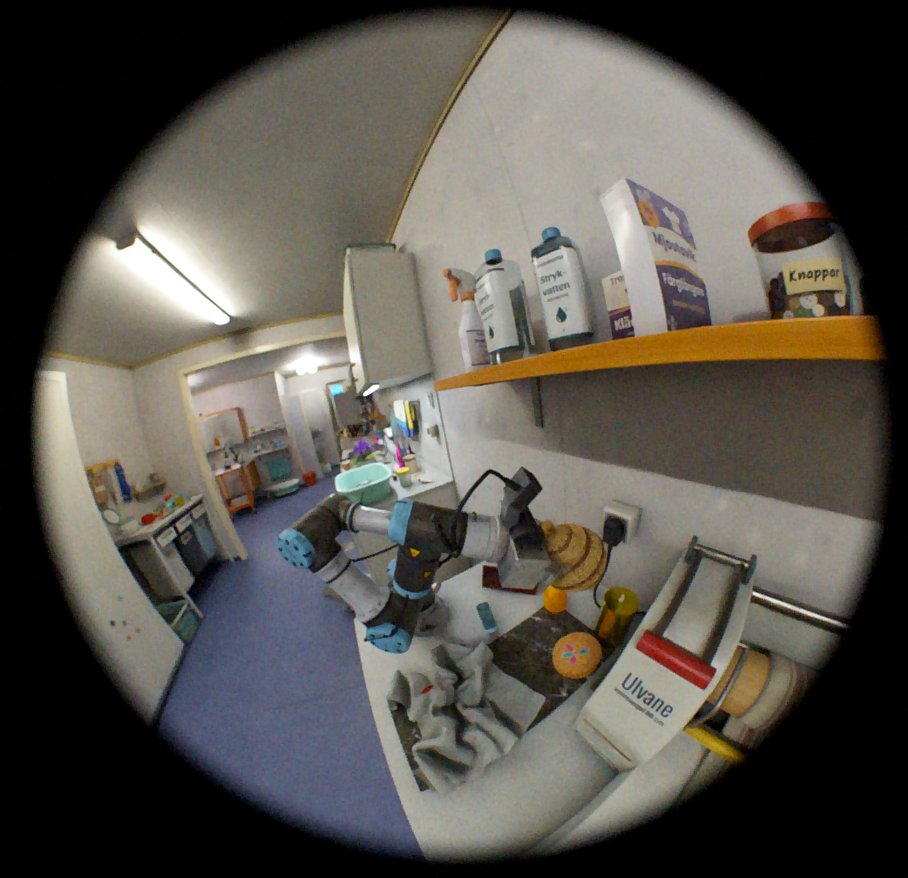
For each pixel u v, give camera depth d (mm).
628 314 250
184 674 527
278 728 473
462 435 1002
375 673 368
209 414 3057
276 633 1066
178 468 1512
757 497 188
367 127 435
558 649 359
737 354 92
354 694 744
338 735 519
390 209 961
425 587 306
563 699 267
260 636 1012
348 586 340
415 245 929
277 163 444
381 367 990
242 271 988
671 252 134
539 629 439
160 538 934
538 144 288
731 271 159
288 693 676
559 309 324
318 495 3695
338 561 348
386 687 335
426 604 479
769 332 70
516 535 275
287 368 3961
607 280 261
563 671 311
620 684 162
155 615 591
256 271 1059
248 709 512
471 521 293
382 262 918
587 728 169
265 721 485
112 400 872
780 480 158
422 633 466
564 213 331
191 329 1258
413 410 1556
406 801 116
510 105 268
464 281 474
